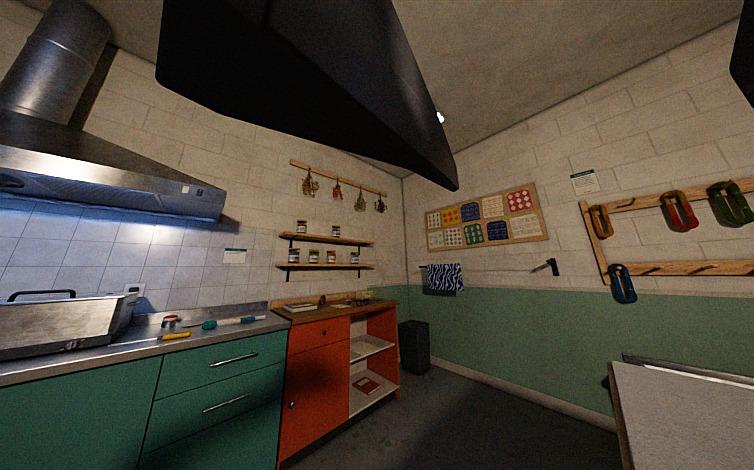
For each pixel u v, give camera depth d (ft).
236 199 5.527
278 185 6.415
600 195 5.357
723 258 3.953
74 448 2.283
